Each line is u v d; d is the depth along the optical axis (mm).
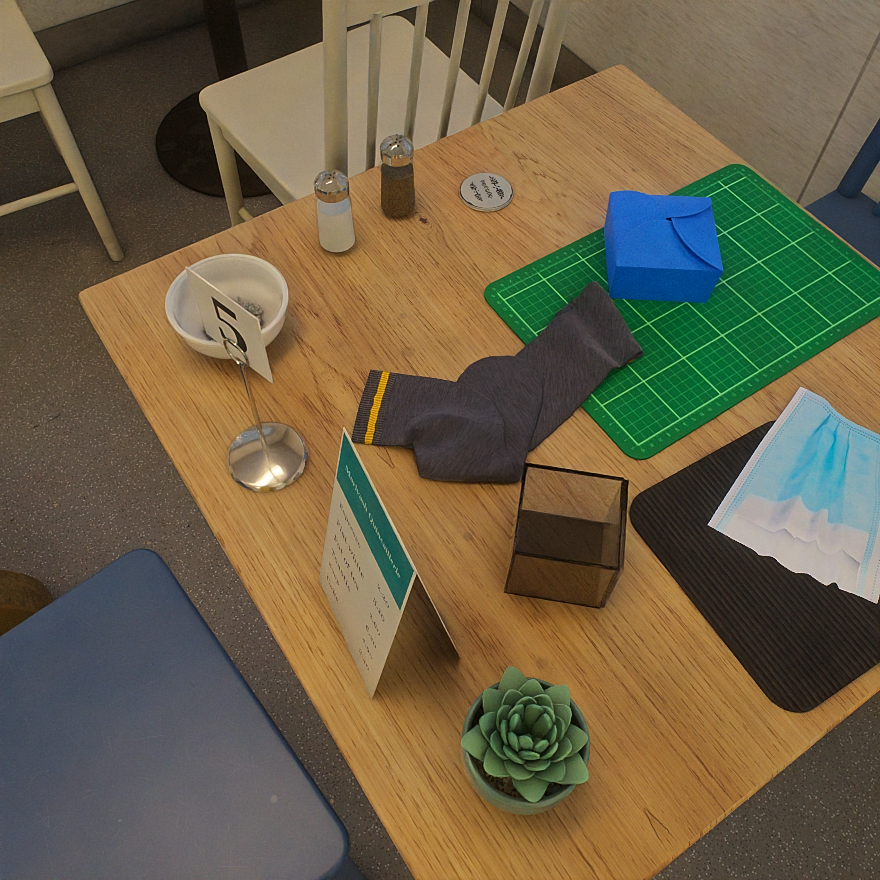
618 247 807
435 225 891
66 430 1618
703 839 1256
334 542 603
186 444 740
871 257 1273
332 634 651
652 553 693
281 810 847
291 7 2384
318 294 836
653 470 735
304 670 636
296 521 702
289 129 1405
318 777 1292
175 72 2215
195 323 797
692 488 723
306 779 863
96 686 909
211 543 1498
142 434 1616
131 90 2172
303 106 1438
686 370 792
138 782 858
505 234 886
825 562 684
